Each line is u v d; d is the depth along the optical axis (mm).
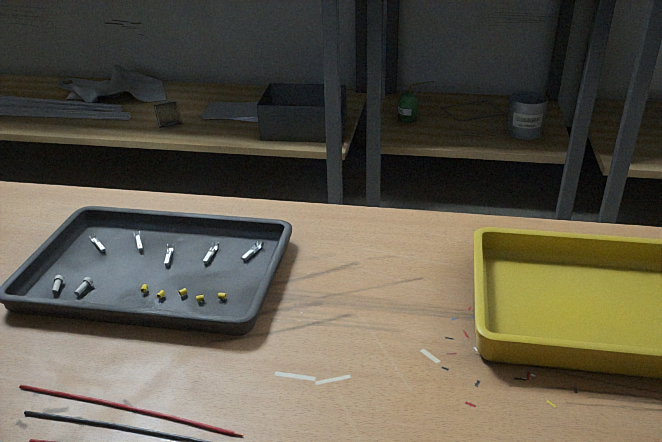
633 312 355
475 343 340
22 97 2340
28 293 379
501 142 1992
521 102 2051
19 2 2480
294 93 2144
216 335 349
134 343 345
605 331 342
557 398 307
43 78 2571
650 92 2270
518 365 326
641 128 2063
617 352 307
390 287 382
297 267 401
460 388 314
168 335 350
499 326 347
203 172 2341
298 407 305
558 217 1912
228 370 327
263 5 2330
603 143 1974
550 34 2220
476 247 381
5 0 2485
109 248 417
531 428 292
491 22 2231
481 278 355
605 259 393
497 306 361
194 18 2399
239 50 2438
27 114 2236
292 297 376
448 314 361
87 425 298
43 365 332
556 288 374
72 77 2575
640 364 311
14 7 2494
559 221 441
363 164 2373
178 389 316
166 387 318
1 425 299
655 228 431
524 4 2182
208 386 318
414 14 2260
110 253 412
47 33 2530
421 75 2373
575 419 296
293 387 316
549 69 2285
